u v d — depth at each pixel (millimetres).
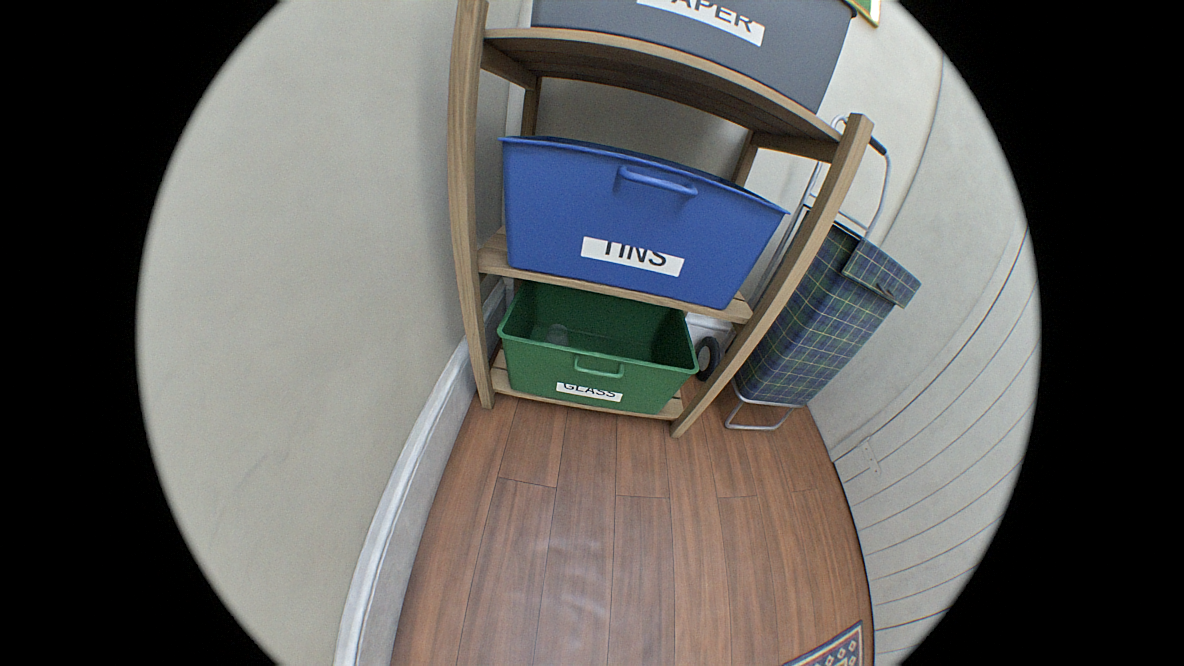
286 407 164
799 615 339
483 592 376
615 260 425
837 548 470
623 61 272
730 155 570
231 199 75
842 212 499
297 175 133
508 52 273
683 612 386
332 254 209
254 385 126
